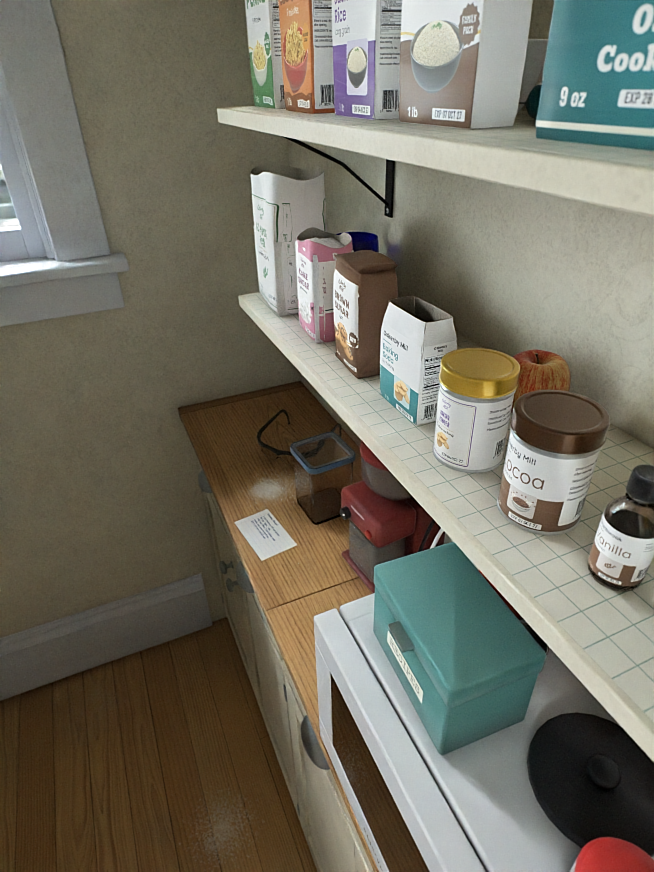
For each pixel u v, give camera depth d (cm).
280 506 116.6
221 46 116.1
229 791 153.6
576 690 53.0
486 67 41.6
